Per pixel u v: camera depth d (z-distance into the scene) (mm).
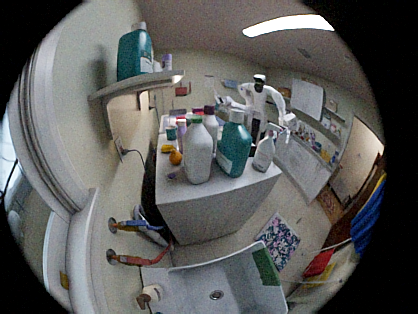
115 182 366
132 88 267
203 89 2090
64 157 103
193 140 383
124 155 488
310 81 613
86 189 171
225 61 1678
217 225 745
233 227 944
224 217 666
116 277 116
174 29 599
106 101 258
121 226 252
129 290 110
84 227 110
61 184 89
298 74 893
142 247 411
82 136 179
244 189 499
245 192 522
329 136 720
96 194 189
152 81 274
